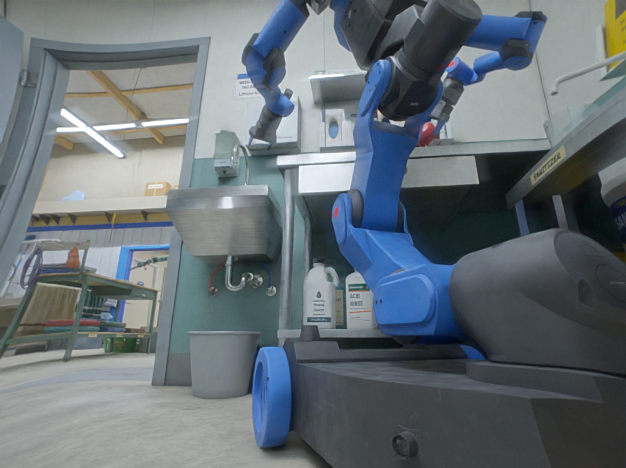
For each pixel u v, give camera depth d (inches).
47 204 300.63
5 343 134.98
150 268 356.61
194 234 57.47
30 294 140.75
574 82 63.28
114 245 295.01
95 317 179.86
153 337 188.46
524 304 15.48
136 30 91.74
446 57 28.01
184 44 87.58
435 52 27.60
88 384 65.14
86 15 94.48
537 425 11.46
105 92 259.89
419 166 45.21
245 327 63.72
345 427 18.09
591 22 61.95
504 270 16.67
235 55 84.94
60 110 91.83
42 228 306.83
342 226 34.09
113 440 30.37
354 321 44.16
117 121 295.90
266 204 53.64
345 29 37.58
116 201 293.54
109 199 295.03
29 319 145.97
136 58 90.91
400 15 30.07
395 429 15.48
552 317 14.71
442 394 14.09
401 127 37.02
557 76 67.76
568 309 14.40
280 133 70.80
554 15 70.64
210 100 81.36
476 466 12.60
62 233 304.83
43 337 133.93
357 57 36.15
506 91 73.00
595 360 13.93
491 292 17.05
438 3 25.49
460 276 19.50
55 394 58.16
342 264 65.29
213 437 29.99
